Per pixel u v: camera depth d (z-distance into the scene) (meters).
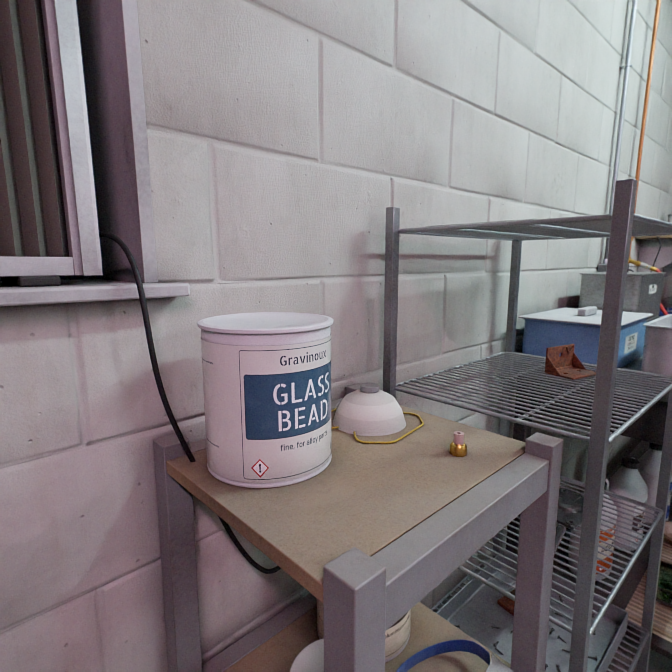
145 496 0.632
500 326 1.323
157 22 0.569
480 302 1.223
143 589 0.649
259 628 0.793
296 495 0.511
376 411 0.693
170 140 0.597
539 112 1.325
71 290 0.507
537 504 0.623
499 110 1.167
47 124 0.506
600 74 1.615
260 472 0.522
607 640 1.066
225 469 0.535
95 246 0.544
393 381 0.907
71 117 0.512
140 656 0.659
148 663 0.669
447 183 1.055
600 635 1.079
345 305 0.863
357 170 0.845
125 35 0.545
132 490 0.618
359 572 0.357
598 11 1.528
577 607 0.678
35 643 0.560
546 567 0.635
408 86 0.913
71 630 0.587
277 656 0.737
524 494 0.555
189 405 0.662
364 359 0.920
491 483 0.539
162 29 0.575
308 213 0.773
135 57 0.556
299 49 0.720
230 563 0.749
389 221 0.853
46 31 0.499
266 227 0.717
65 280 0.673
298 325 0.532
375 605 0.358
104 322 0.567
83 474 0.572
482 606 1.165
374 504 0.492
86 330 0.554
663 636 1.202
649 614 1.095
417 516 0.469
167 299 0.620
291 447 0.527
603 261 1.853
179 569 0.636
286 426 0.520
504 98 1.177
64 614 0.579
